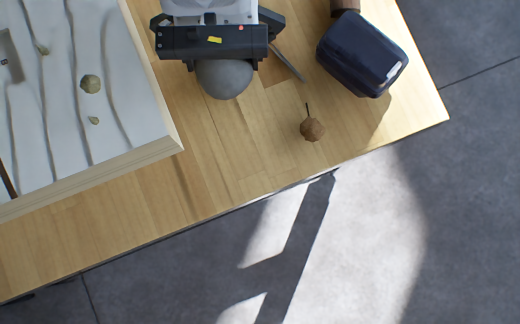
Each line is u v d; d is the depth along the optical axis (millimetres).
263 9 598
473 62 1486
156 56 707
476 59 1488
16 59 617
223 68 654
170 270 1413
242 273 1412
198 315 1398
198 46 541
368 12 714
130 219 679
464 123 1463
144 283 1409
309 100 698
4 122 601
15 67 616
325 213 1432
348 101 698
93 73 599
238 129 694
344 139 691
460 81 1480
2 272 670
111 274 1413
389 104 697
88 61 601
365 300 1401
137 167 679
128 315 1398
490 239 1421
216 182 684
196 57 559
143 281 1410
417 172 1446
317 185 1442
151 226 677
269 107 697
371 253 1417
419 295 1402
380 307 1398
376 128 693
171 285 1408
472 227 1425
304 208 1434
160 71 705
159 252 1420
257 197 683
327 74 703
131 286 1408
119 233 676
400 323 1393
